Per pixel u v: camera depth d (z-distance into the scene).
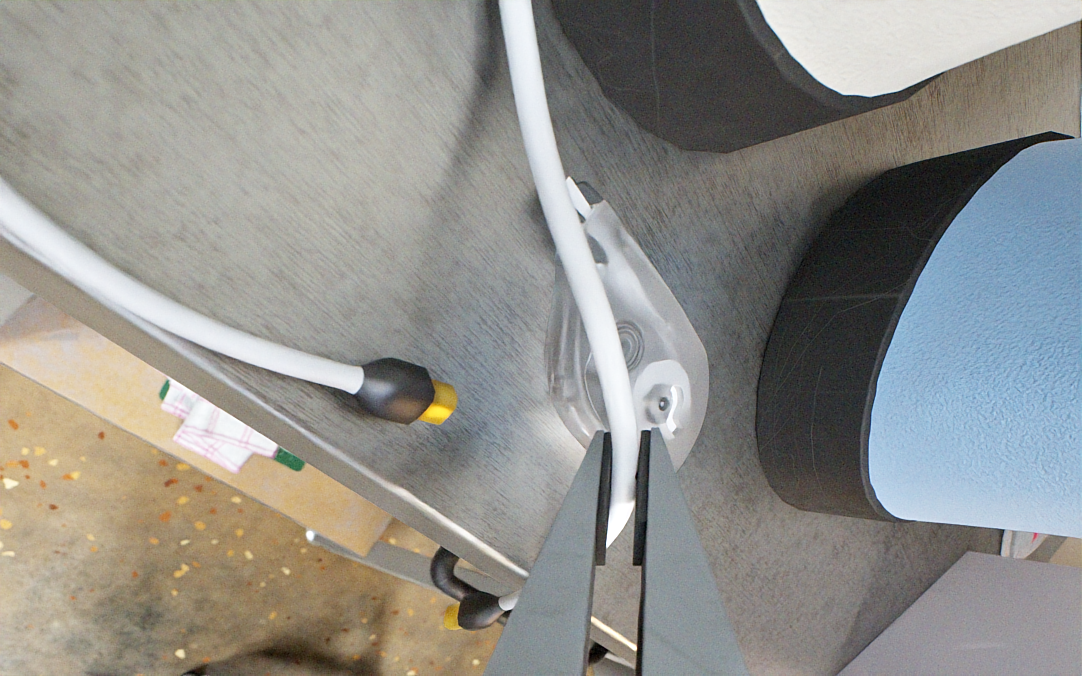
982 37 0.113
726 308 0.188
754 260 0.185
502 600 0.202
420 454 0.156
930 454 0.189
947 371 0.173
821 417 0.201
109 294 0.107
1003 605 0.341
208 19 0.102
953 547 0.360
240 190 0.114
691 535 0.125
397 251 0.132
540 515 0.186
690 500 0.219
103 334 0.134
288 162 0.116
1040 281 0.156
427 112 0.124
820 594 0.300
